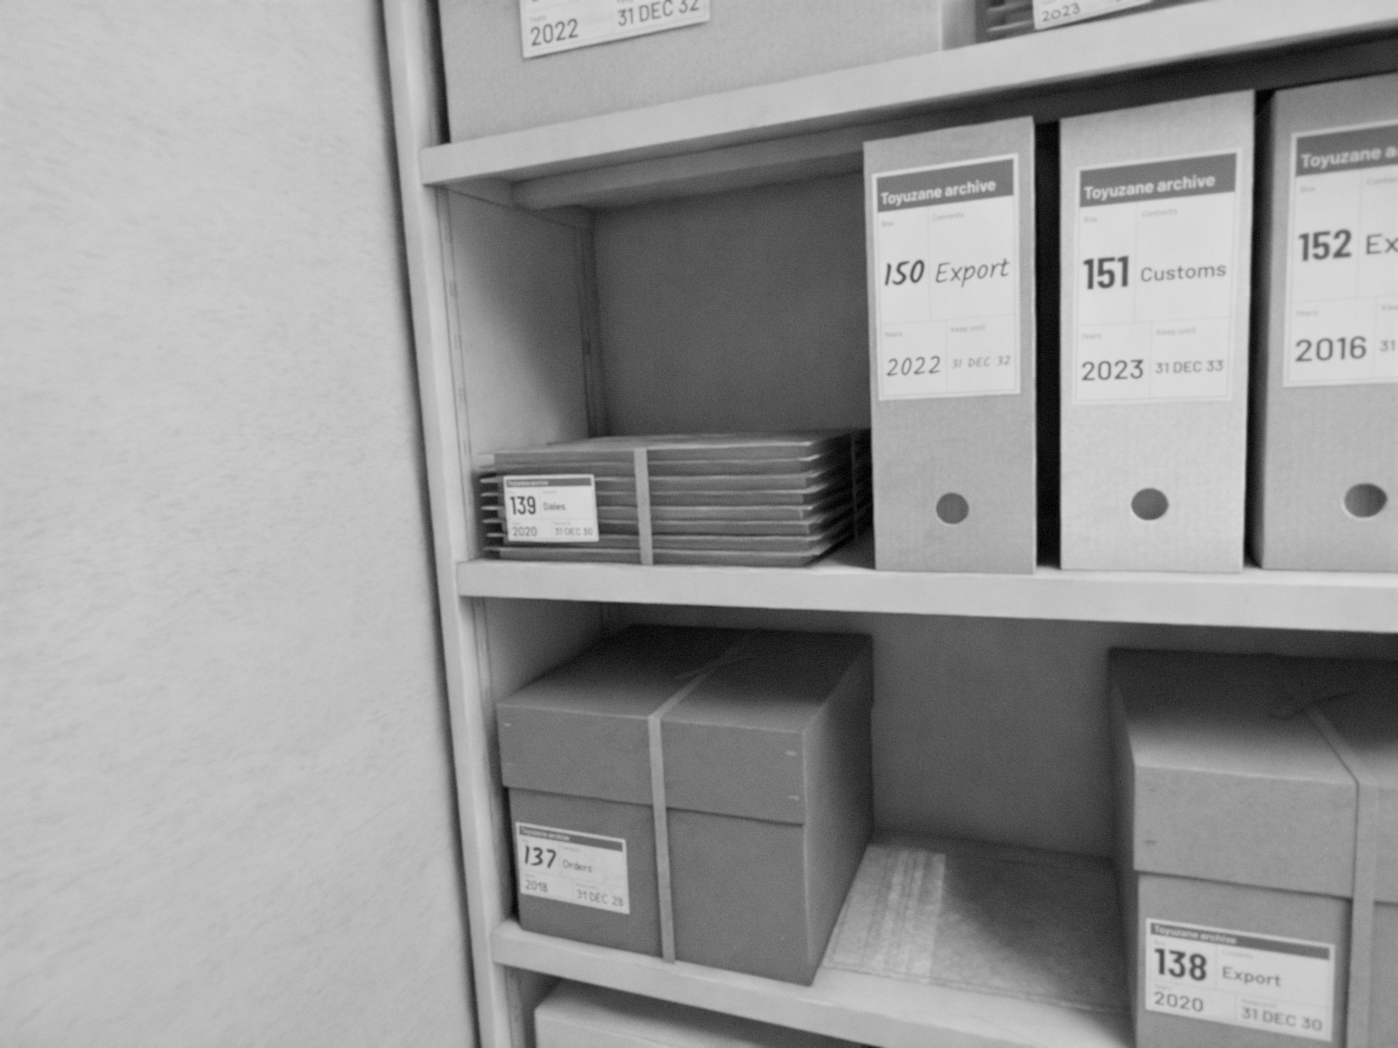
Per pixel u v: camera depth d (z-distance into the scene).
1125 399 0.658
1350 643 0.881
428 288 0.827
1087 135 0.643
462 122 0.804
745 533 0.779
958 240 0.667
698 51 0.717
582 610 1.091
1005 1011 0.760
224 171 0.672
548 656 1.019
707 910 0.831
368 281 0.811
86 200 0.576
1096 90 0.734
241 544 0.685
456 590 0.864
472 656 0.887
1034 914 0.891
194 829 0.648
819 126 0.805
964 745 1.037
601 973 0.868
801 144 0.828
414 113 0.809
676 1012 0.907
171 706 0.631
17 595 0.538
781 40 0.693
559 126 0.758
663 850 0.834
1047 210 0.926
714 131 0.710
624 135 0.738
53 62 0.558
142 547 0.611
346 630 0.786
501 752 0.887
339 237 0.778
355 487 0.796
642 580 0.790
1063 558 0.689
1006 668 1.007
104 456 0.587
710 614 1.133
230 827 0.676
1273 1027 0.664
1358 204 0.602
